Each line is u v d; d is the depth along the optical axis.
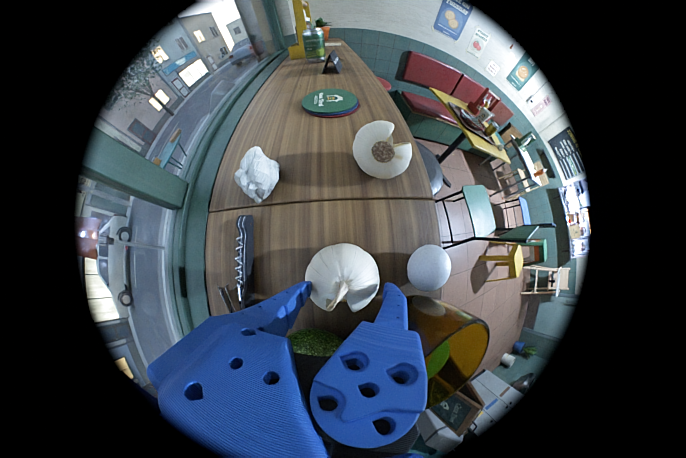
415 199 0.136
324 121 0.164
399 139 0.153
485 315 0.764
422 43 0.338
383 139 0.097
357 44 0.507
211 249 0.134
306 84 0.198
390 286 0.075
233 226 0.138
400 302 0.056
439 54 0.371
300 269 0.126
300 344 0.073
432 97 0.908
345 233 0.131
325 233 0.132
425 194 0.136
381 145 0.100
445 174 1.158
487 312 0.768
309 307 0.118
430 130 1.045
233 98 0.204
